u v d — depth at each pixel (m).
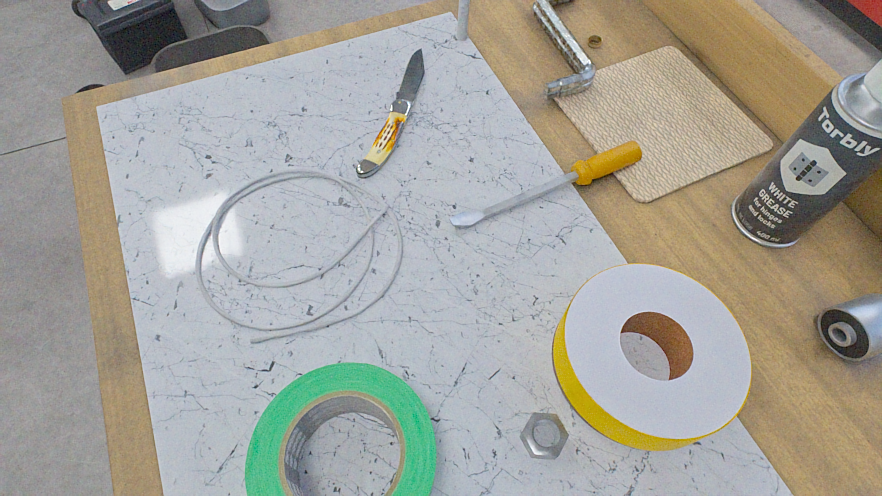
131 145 0.556
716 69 0.620
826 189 0.433
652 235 0.514
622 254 0.502
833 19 2.024
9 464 1.198
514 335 0.458
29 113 1.719
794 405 0.434
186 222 0.510
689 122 0.583
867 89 0.381
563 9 0.683
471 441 0.414
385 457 0.407
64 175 1.599
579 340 0.408
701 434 0.375
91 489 1.175
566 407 0.428
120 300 0.470
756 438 0.421
